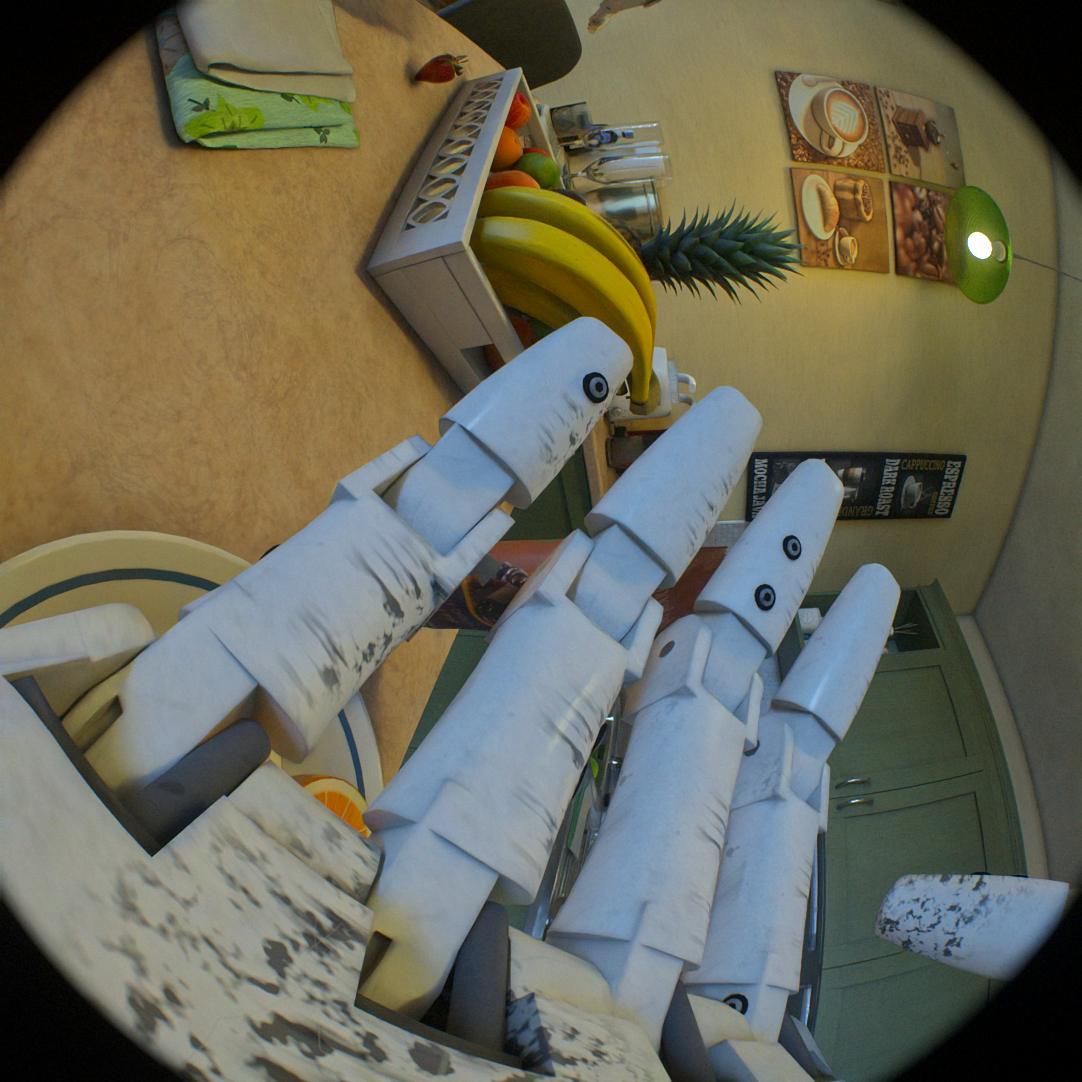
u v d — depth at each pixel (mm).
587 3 671
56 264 75
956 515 1367
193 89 89
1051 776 773
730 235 392
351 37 181
